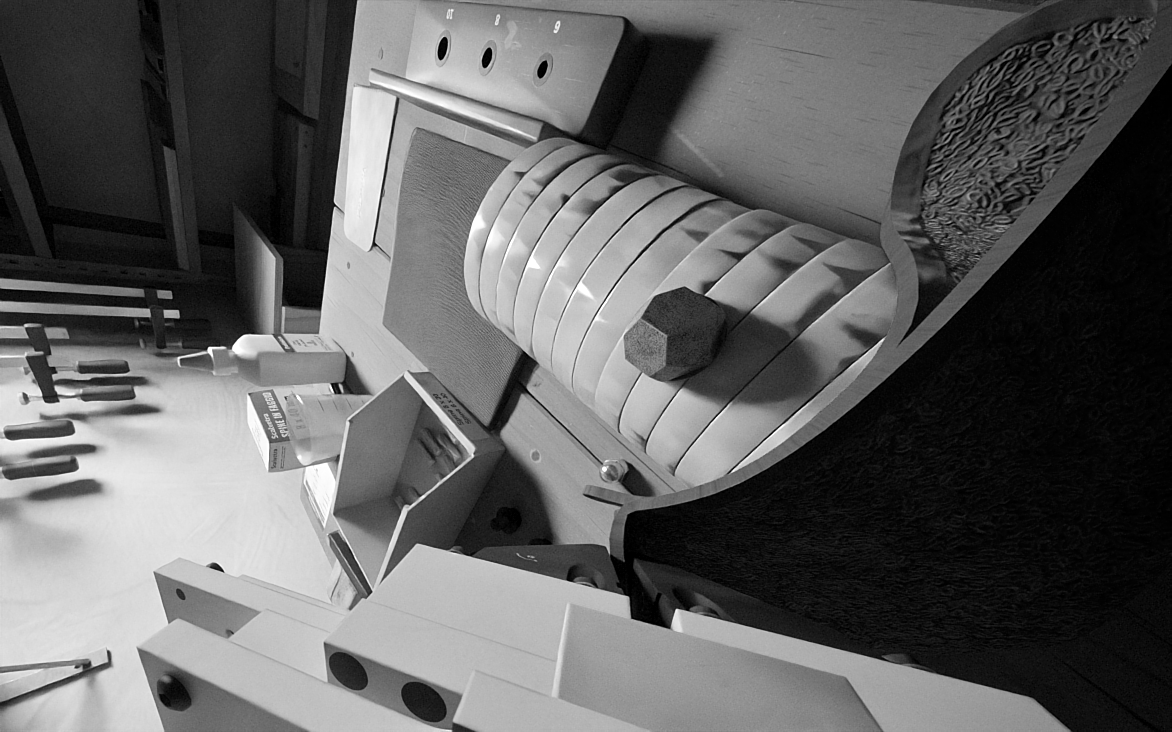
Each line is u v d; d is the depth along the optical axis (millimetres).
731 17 145
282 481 806
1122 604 86
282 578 664
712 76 152
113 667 507
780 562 109
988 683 127
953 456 78
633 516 118
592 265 125
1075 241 63
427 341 321
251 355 400
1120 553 79
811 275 94
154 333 914
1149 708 106
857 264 92
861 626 112
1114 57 73
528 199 142
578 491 239
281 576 666
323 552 726
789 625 70
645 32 167
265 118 1185
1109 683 110
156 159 1005
